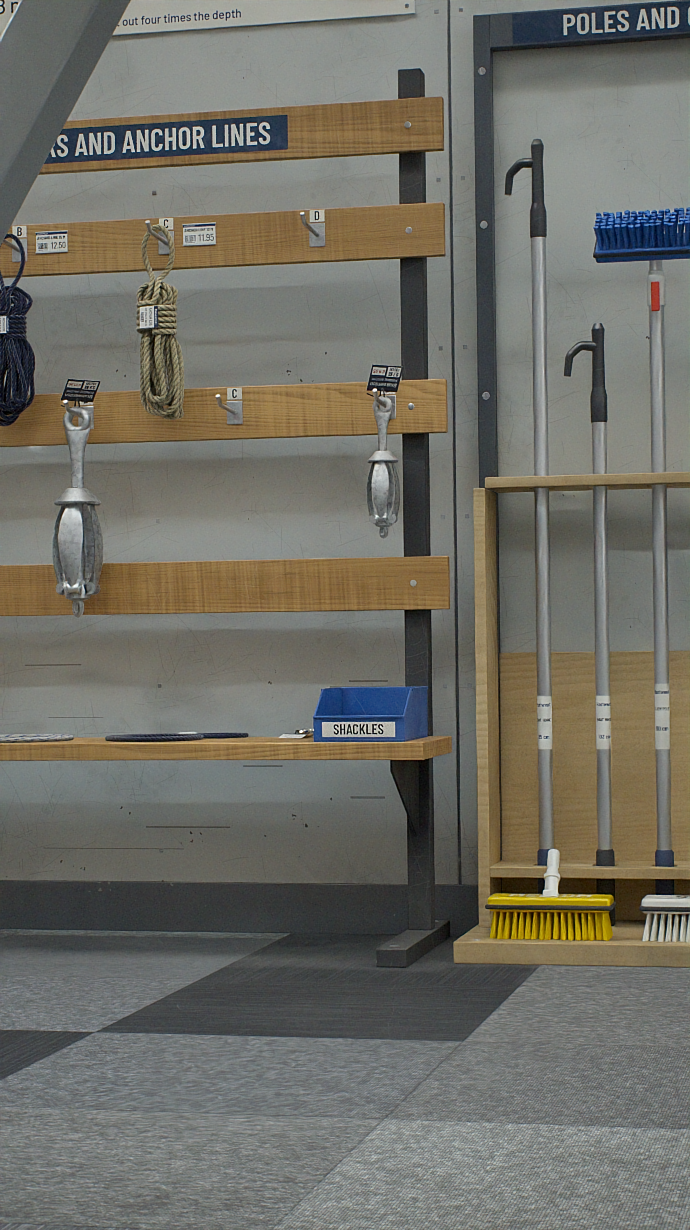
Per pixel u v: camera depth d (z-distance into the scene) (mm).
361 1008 3277
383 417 3880
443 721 4098
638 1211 2083
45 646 4261
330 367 4151
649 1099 2596
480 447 4048
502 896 3762
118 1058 2898
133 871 4219
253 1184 2206
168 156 4024
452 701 4095
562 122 4066
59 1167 2289
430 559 3914
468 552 4092
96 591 3990
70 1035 3077
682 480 3852
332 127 3961
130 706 4224
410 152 3944
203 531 4198
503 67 4090
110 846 4229
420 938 3820
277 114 3983
